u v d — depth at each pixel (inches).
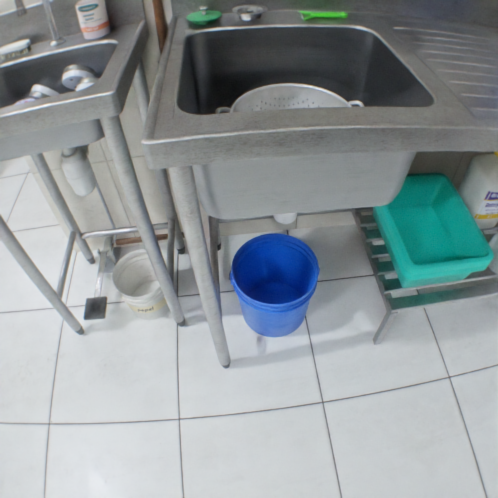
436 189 49.41
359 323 51.18
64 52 29.31
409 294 54.07
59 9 28.99
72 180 35.50
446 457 39.72
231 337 49.77
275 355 48.29
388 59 28.56
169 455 40.14
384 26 31.61
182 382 45.78
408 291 54.39
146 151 18.98
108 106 22.96
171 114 20.66
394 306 42.46
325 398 44.80
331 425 42.72
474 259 39.28
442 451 40.21
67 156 33.80
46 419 41.59
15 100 31.30
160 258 38.66
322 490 38.04
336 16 32.07
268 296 53.60
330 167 25.27
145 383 45.48
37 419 41.46
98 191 47.57
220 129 19.60
